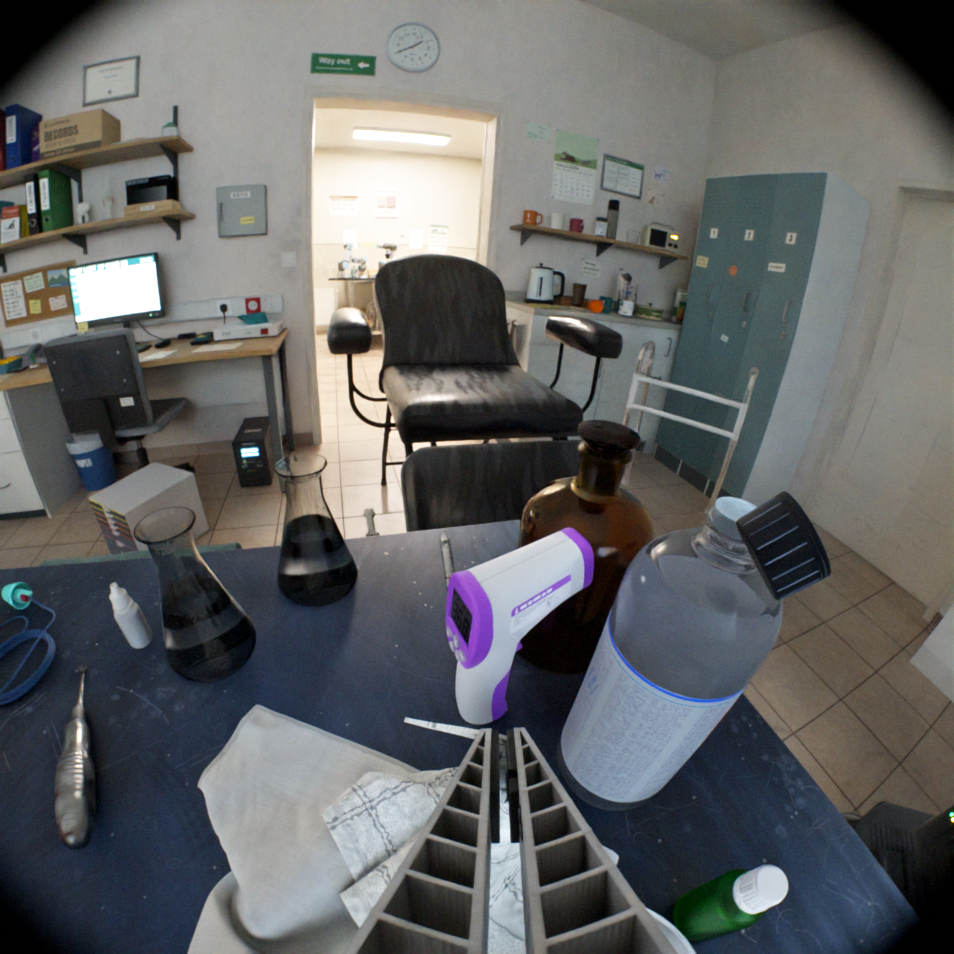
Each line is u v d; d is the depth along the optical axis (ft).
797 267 4.952
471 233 20.257
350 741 0.927
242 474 6.651
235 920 0.530
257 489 6.780
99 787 0.688
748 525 0.417
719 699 0.554
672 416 5.586
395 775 0.863
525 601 0.782
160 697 0.941
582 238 7.457
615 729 0.672
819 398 6.193
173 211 4.949
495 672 0.887
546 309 6.810
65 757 0.657
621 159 7.055
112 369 4.467
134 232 5.457
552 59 5.749
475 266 5.685
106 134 4.078
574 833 0.191
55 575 1.257
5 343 5.236
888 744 2.962
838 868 0.593
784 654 4.196
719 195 5.941
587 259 8.089
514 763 0.291
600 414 8.269
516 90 5.980
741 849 0.687
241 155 5.434
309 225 6.402
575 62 5.846
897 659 3.947
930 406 4.559
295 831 0.679
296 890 0.550
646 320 7.414
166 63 4.146
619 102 6.432
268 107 5.137
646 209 7.792
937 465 4.578
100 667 0.975
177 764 0.795
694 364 7.435
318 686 1.060
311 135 5.598
